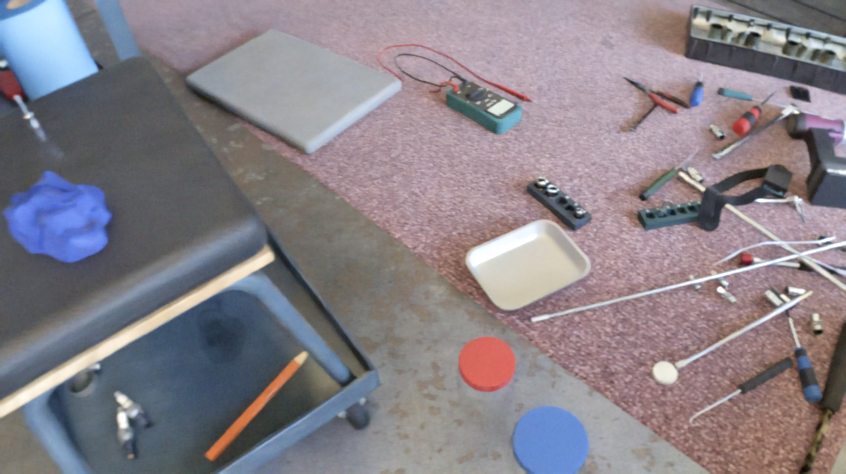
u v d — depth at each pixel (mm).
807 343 741
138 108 501
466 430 692
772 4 1453
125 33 759
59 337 345
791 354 731
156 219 400
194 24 1460
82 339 356
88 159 454
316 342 550
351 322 807
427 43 1316
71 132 483
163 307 399
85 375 657
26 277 367
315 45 1279
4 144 479
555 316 789
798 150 1019
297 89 1154
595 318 789
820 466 624
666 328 772
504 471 656
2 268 374
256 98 1140
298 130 1058
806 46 1180
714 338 756
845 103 1123
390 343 781
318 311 713
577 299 812
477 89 1098
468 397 722
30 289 360
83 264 374
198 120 1159
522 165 1010
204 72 1225
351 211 956
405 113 1129
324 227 934
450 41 1318
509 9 1422
